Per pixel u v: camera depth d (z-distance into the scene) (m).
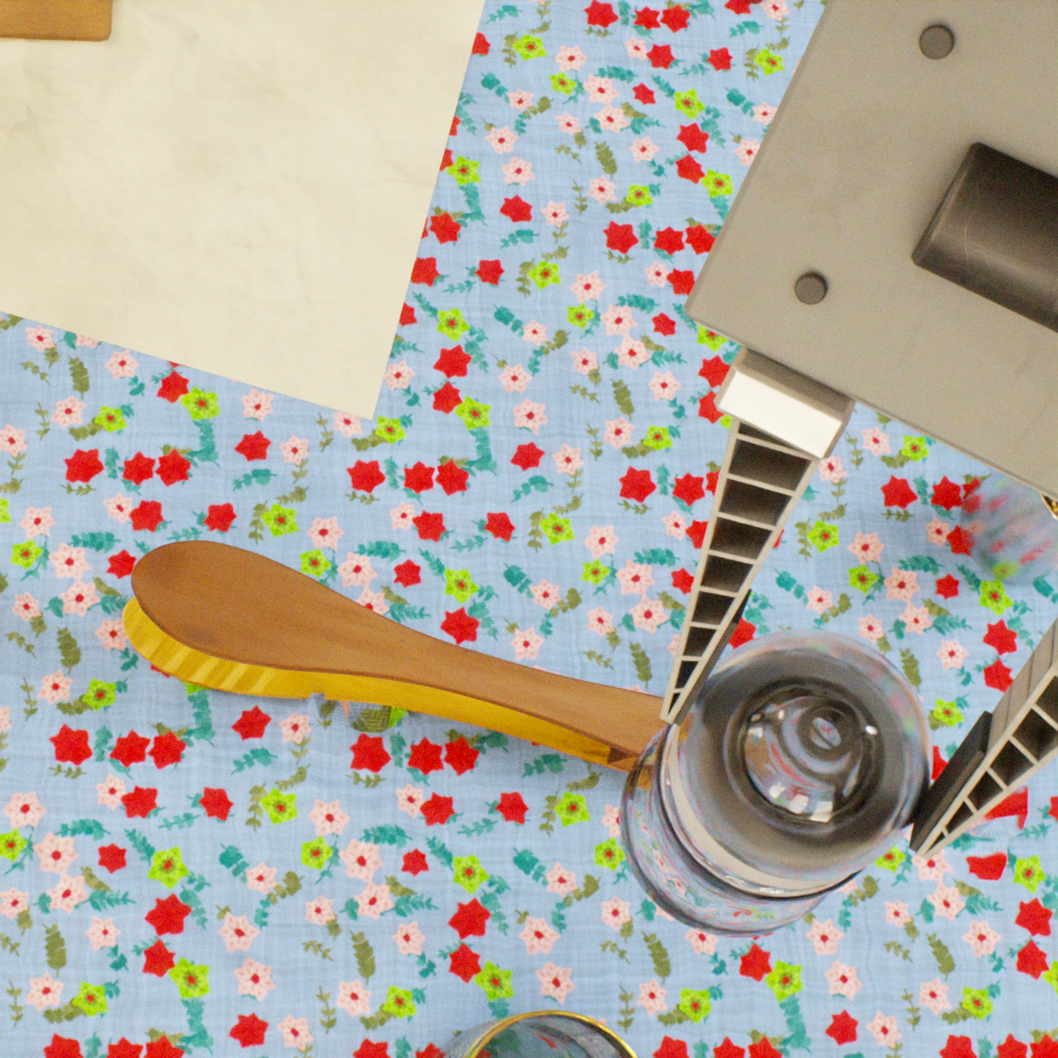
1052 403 0.329
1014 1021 0.757
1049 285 0.310
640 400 0.847
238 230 0.863
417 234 0.868
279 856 0.764
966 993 0.760
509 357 0.850
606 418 0.843
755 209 0.340
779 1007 0.754
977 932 0.769
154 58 0.893
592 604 0.810
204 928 0.752
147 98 0.885
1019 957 0.767
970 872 0.778
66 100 0.882
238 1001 0.742
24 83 0.884
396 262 0.862
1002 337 0.328
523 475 0.830
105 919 0.750
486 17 0.915
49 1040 0.733
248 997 0.743
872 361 0.342
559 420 0.841
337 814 0.771
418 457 0.830
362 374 0.842
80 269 0.852
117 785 0.770
